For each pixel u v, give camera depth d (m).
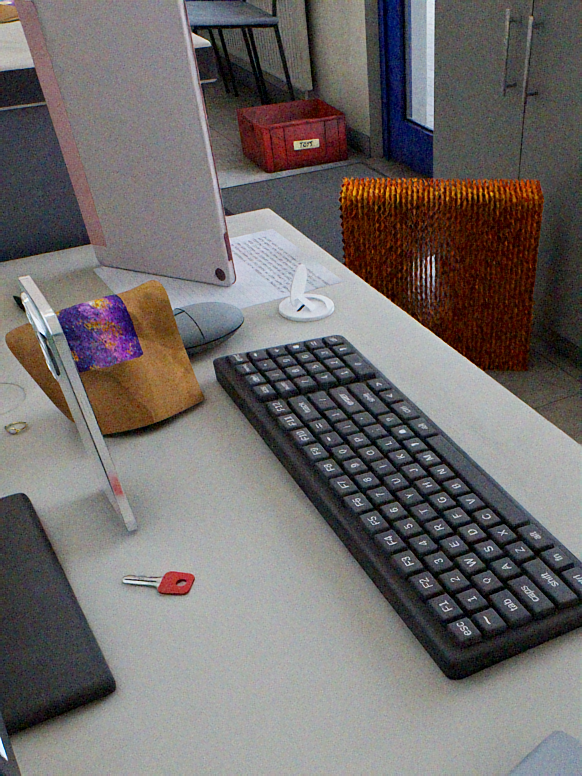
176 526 0.570
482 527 0.542
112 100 0.725
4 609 0.492
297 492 0.598
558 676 0.478
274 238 0.922
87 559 0.545
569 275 2.057
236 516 0.578
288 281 0.844
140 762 0.434
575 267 2.026
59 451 0.631
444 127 2.246
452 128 2.217
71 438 0.644
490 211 1.906
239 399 0.658
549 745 0.414
